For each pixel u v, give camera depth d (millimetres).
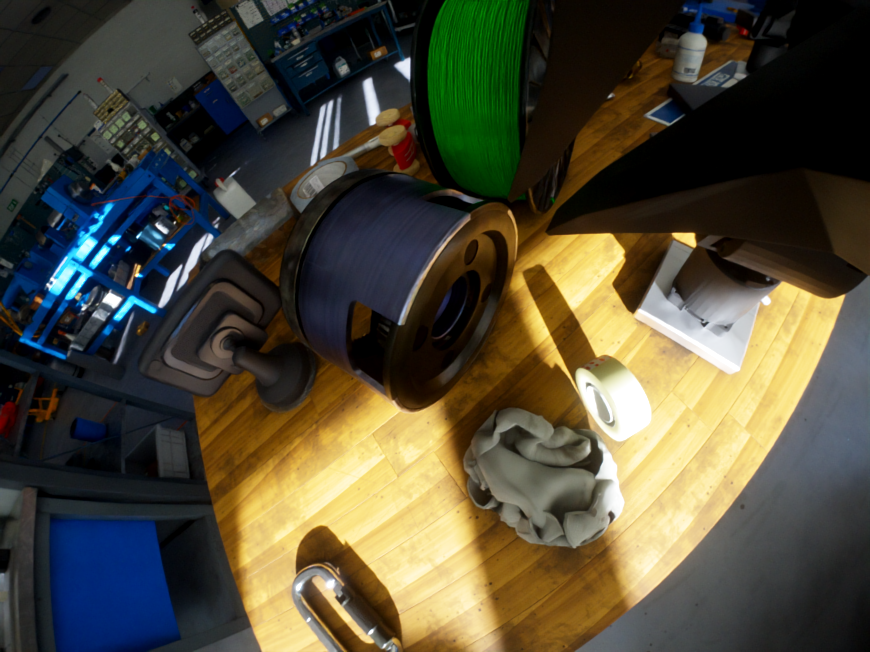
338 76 3342
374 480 216
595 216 56
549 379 213
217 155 4355
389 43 4663
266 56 2946
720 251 120
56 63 2158
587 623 131
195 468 1119
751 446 143
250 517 228
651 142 50
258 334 254
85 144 3404
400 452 221
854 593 330
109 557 548
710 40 401
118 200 1399
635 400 142
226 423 286
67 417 2240
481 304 211
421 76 168
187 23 3236
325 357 176
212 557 866
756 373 160
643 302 200
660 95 335
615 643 576
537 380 215
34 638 219
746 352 169
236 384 307
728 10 713
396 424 232
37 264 1441
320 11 2806
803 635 356
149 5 2637
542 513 146
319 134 2852
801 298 165
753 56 270
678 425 168
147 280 2768
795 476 585
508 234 173
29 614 243
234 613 742
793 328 160
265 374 249
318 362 284
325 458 236
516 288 256
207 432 290
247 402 290
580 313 228
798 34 53
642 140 298
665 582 615
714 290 148
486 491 185
